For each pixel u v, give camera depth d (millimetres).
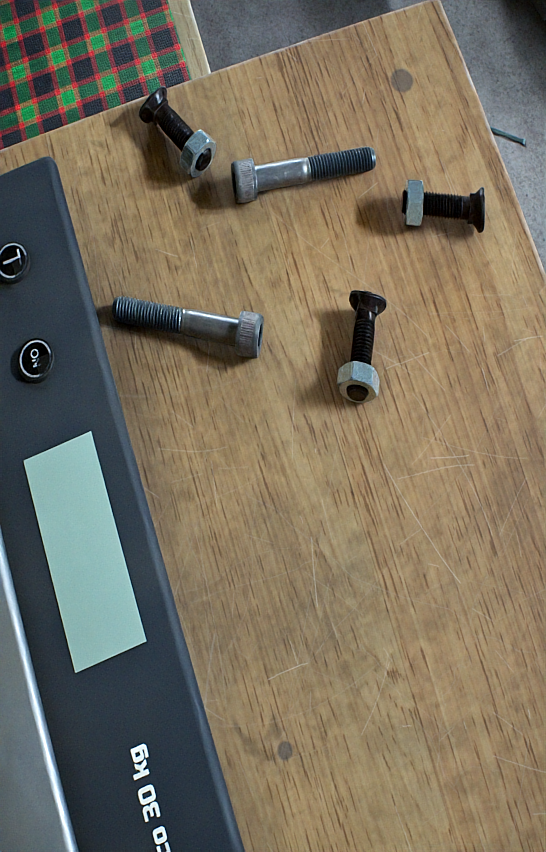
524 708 499
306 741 495
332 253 567
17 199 535
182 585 516
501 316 556
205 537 523
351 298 548
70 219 535
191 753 458
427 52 603
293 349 551
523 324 555
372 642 508
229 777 491
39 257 526
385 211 574
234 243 568
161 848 446
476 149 585
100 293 560
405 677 503
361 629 510
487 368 548
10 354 511
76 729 461
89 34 789
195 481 531
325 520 525
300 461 534
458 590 515
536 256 566
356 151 574
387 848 481
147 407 542
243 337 537
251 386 545
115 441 498
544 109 1667
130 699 465
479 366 548
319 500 528
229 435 538
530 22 1715
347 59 602
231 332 541
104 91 774
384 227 571
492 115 1664
